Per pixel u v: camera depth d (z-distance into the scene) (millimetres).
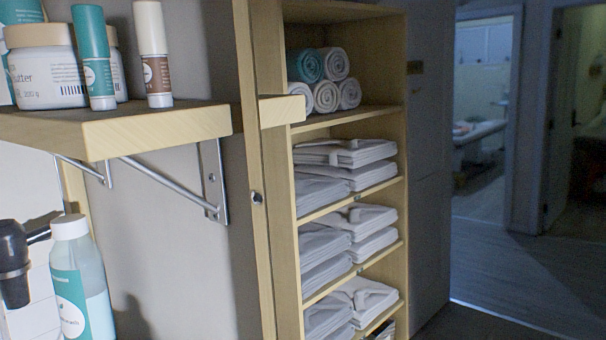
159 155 400
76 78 323
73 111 302
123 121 240
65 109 327
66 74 319
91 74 282
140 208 451
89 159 229
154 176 304
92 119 235
